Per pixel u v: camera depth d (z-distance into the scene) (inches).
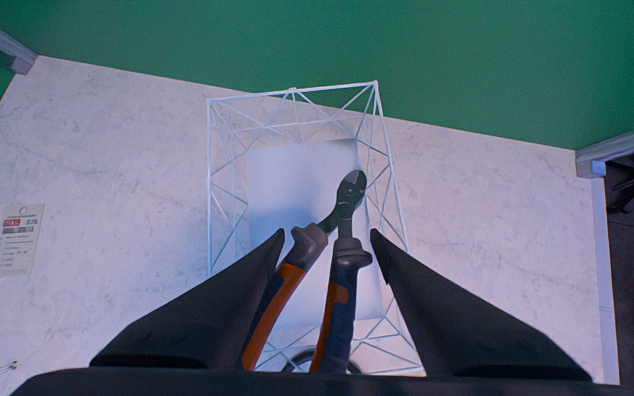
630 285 42.17
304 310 15.63
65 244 16.91
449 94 15.24
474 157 18.29
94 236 17.03
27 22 16.74
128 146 18.63
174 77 19.75
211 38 14.70
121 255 16.71
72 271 16.48
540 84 13.09
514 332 2.69
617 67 11.28
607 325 15.66
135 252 16.76
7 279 16.38
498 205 17.42
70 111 19.36
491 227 17.05
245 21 12.99
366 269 16.20
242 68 16.88
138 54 17.73
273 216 17.07
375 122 19.01
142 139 18.76
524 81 13.11
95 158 18.41
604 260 16.61
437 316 3.02
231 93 19.69
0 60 19.18
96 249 16.82
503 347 2.50
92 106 19.46
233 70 17.30
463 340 2.62
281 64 15.68
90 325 15.69
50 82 20.01
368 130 18.86
